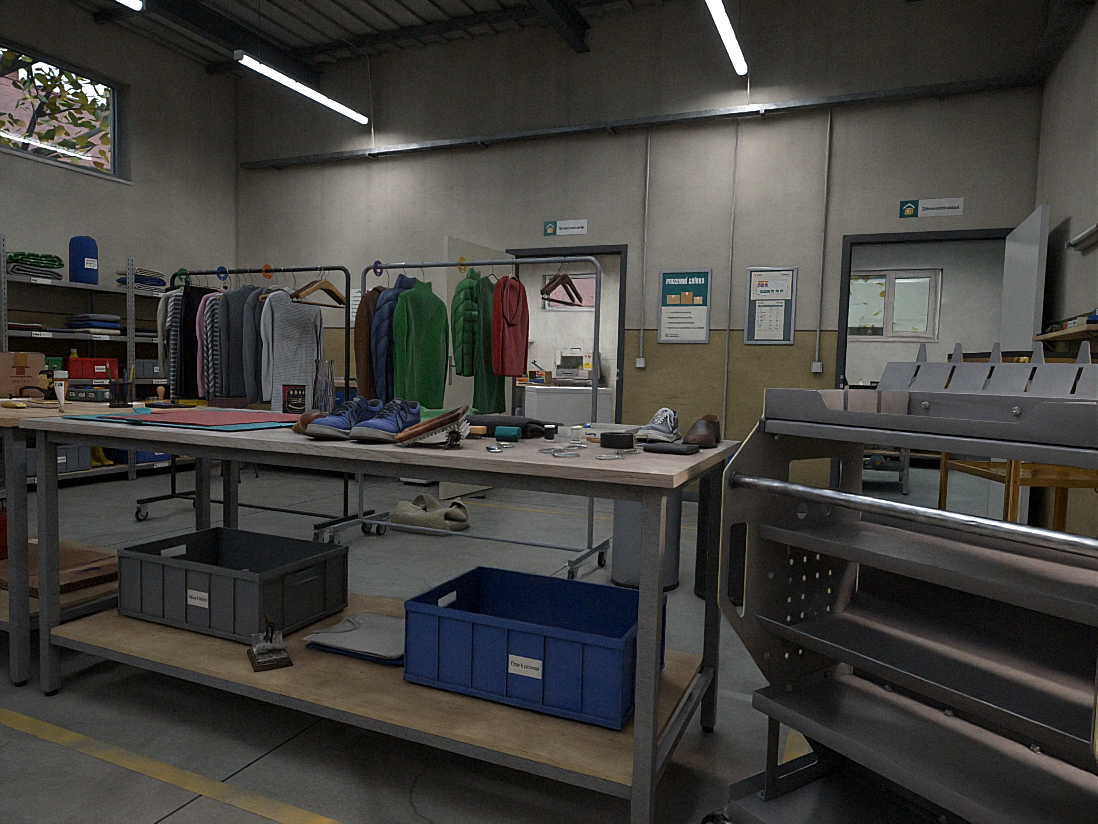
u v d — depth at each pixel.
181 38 6.694
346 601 2.476
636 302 6.052
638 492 1.472
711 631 2.126
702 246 5.814
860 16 5.283
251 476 6.612
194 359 4.622
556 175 6.279
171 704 2.231
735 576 3.313
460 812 1.733
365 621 2.293
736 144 5.643
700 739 2.109
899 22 5.186
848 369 9.362
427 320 4.106
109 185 6.453
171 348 4.558
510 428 1.919
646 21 5.904
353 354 7.226
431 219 6.795
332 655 2.094
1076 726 1.169
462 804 1.765
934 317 9.012
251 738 2.044
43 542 2.222
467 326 3.824
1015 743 1.415
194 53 7.083
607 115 6.072
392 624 2.265
